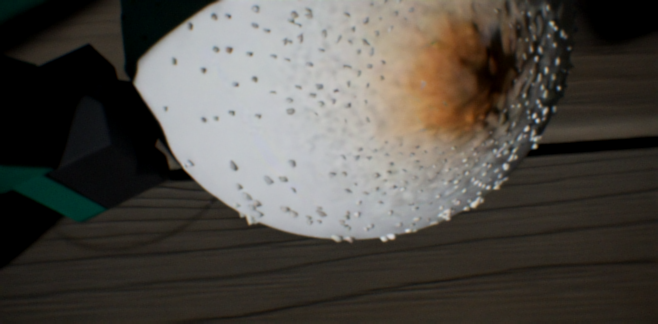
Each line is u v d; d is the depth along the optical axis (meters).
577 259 0.182
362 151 0.077
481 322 0.170
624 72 0.240
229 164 0.084
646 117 0.222
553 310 0.171
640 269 0.178
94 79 0.089
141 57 0.087
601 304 0.171
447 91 0.071
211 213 0.205
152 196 0.213
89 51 0.091
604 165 0.207
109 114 0.087
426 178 0.081
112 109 0.092
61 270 0.193
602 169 0.206
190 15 0.078
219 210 0.206
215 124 0.081
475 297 0.176
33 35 0.292
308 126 0.076
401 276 0.182
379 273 0.184
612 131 0.222
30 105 0.087
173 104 0.084
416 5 0.071
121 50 0.277
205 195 0.211
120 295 0.185
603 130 0.222
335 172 0.079
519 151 0.090
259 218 0.097
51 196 0.088
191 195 0.212
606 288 0.175
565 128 0.222
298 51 0.073
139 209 0.209
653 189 0.198
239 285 0.184
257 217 0.092
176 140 0.089
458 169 0.082
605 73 0.241
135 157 0.089
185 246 0.196
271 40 0.073
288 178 0.081
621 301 0.171
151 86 0.087
